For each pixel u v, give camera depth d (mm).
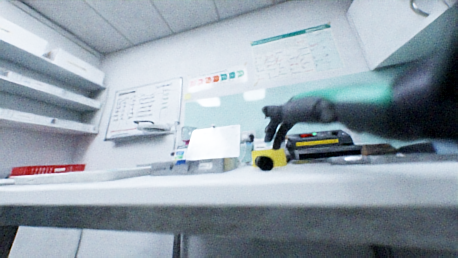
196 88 1150
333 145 617
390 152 307
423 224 130
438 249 430
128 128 1187
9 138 952
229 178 168
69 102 1152
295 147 652
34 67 1060
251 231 161
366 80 844
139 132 1145
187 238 827
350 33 968
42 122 947
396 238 131
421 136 79
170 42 1412
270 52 1079
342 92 116
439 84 57
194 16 1273
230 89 1068
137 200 172
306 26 1073
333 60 937
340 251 651
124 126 1205
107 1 1112
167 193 166
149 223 192
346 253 644
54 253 862
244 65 1102
